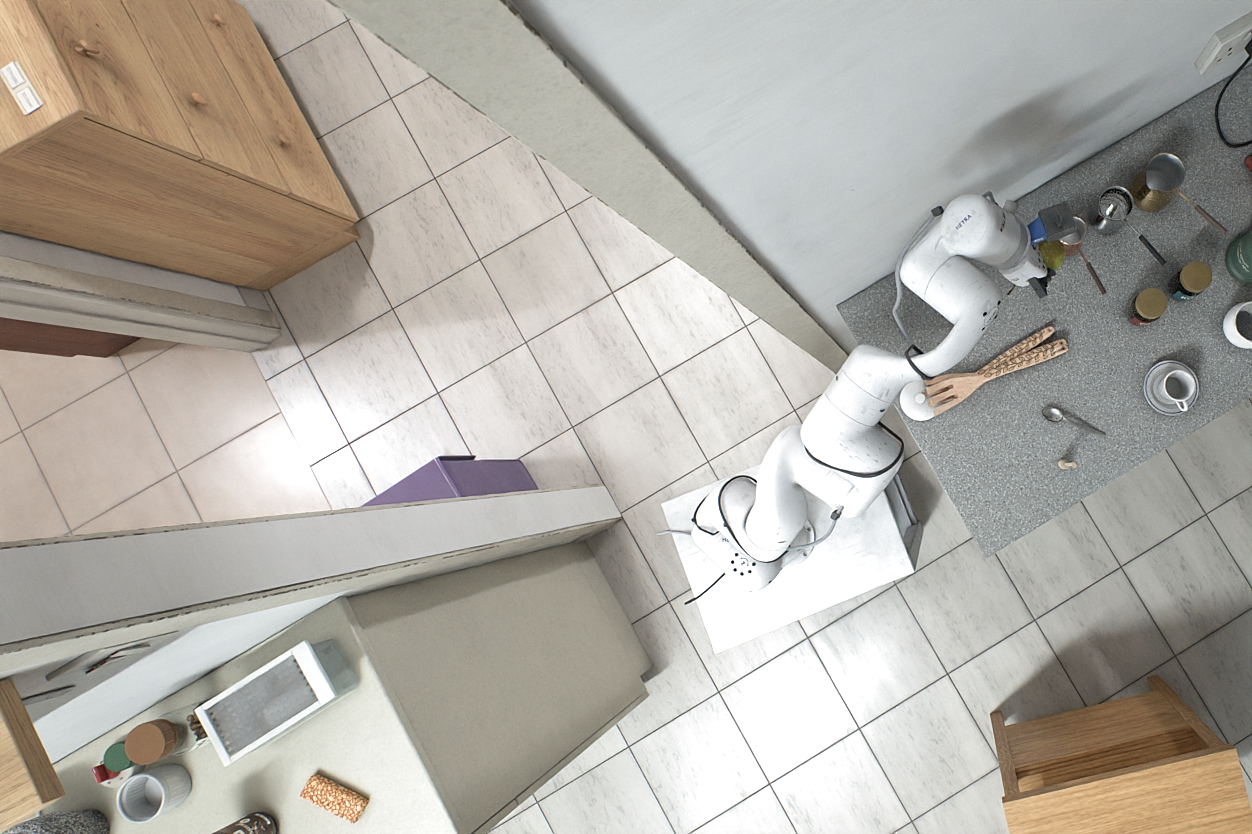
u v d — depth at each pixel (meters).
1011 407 1.282
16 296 1.583
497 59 0.399
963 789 2.087
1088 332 1.294
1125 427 1.280
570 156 0.507
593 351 2.197
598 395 2.185
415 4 0.344
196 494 2.156
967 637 2.125
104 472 2.161
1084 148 1.256
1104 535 2.152
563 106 0.459
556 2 0.399
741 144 0.636
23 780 0.783
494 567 1.700
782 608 1.391
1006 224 0.790
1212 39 1.080
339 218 2.104
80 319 1.721
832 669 2.116
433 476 1.800
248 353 2.194
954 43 0.679
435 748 1.285
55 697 0.952
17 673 0.817
